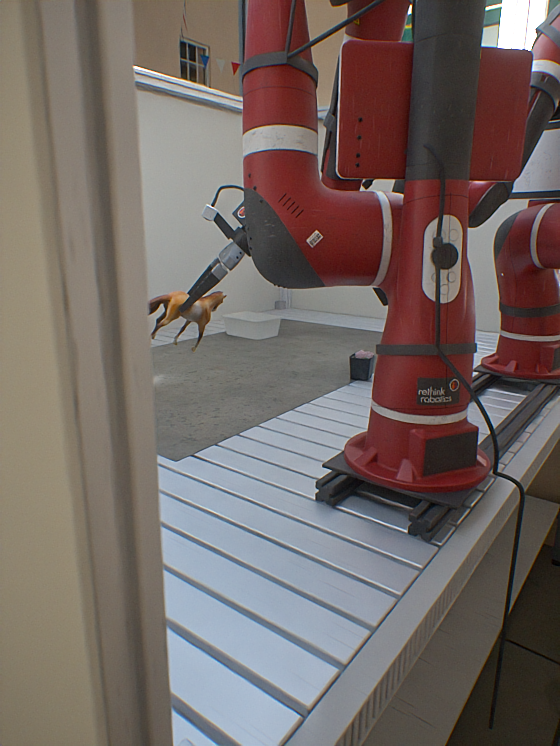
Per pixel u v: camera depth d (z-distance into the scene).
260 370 1.410
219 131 1.999
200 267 2.035
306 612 0.531
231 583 0.573
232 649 0.484
